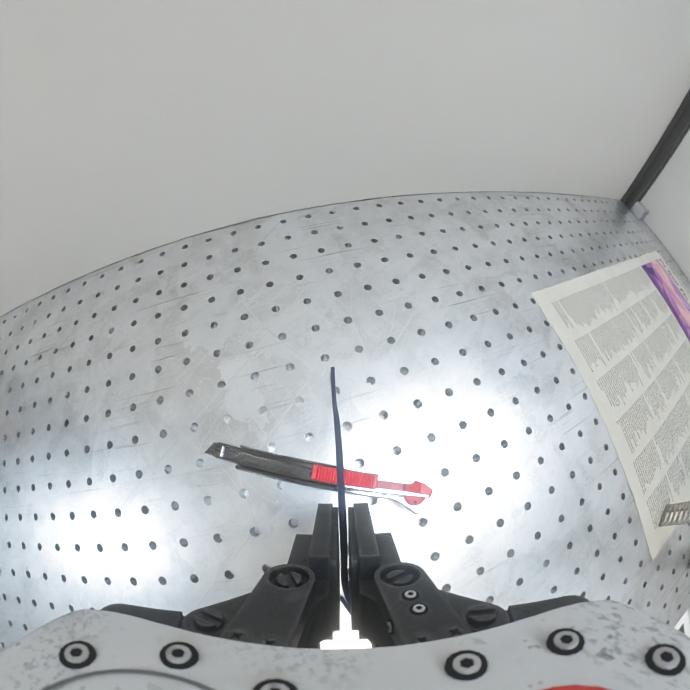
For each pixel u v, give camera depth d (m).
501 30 0.148
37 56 0.069
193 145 0.192
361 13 0.133
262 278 0.248
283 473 0.169
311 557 0.062
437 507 0.171
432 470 0.182
